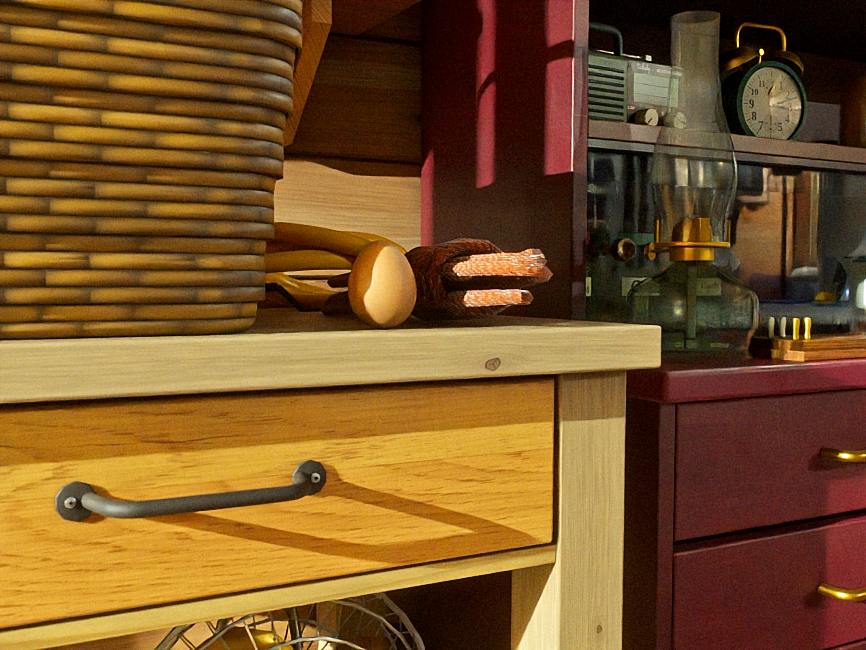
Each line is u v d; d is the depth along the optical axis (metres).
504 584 0.979
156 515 0.488
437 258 0.638
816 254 1.448
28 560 0.494
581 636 0.672
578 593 0.669
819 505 0.868
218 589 0.543
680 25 1.268
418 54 1.120
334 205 1.079
